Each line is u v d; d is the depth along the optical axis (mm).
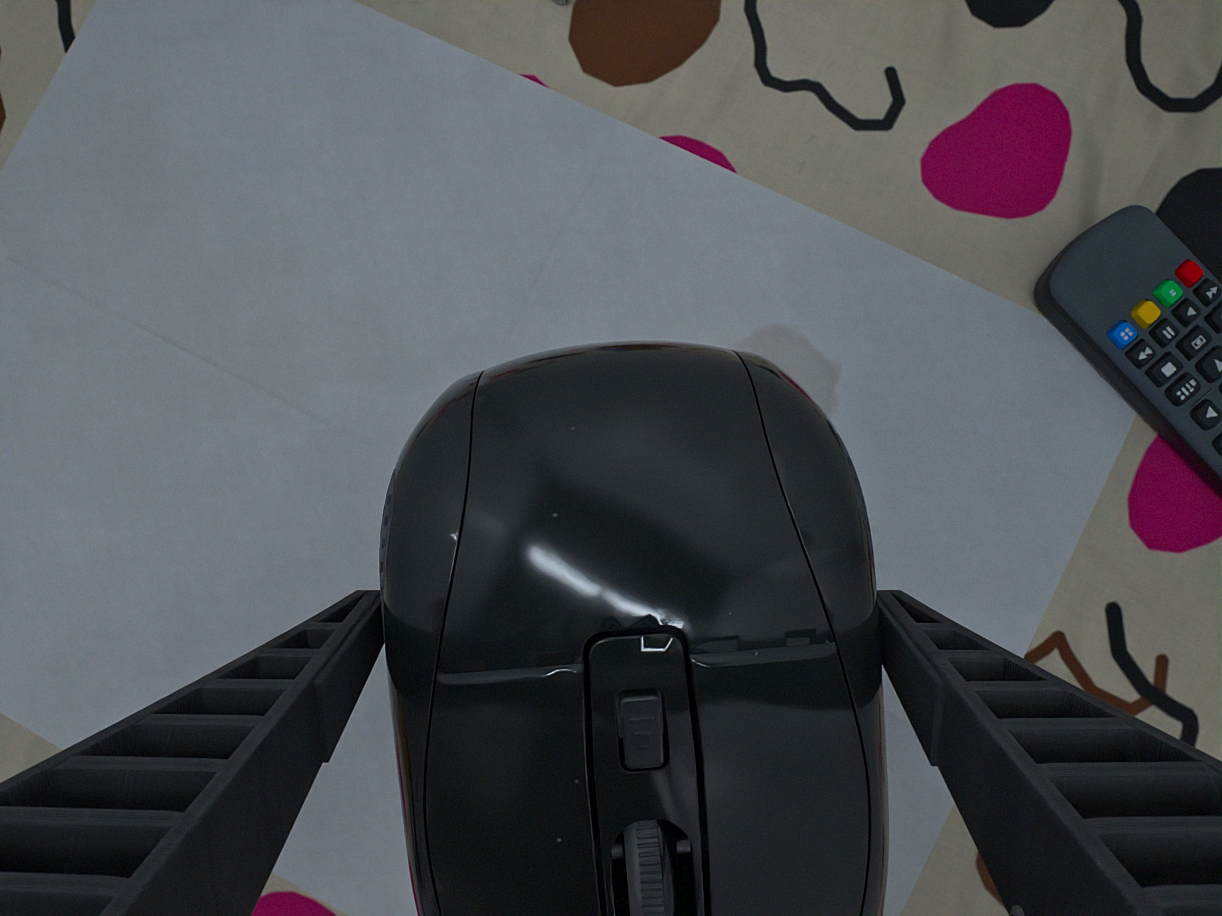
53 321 350
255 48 355
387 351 340
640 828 122
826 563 123
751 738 120
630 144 342
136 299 349
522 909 126
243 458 340
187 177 352
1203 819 81
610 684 118
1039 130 333
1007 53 337
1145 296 307
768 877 125
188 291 347
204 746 102
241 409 342
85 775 93
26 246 353
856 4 342
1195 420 304
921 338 329
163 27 358
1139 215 310
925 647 121
